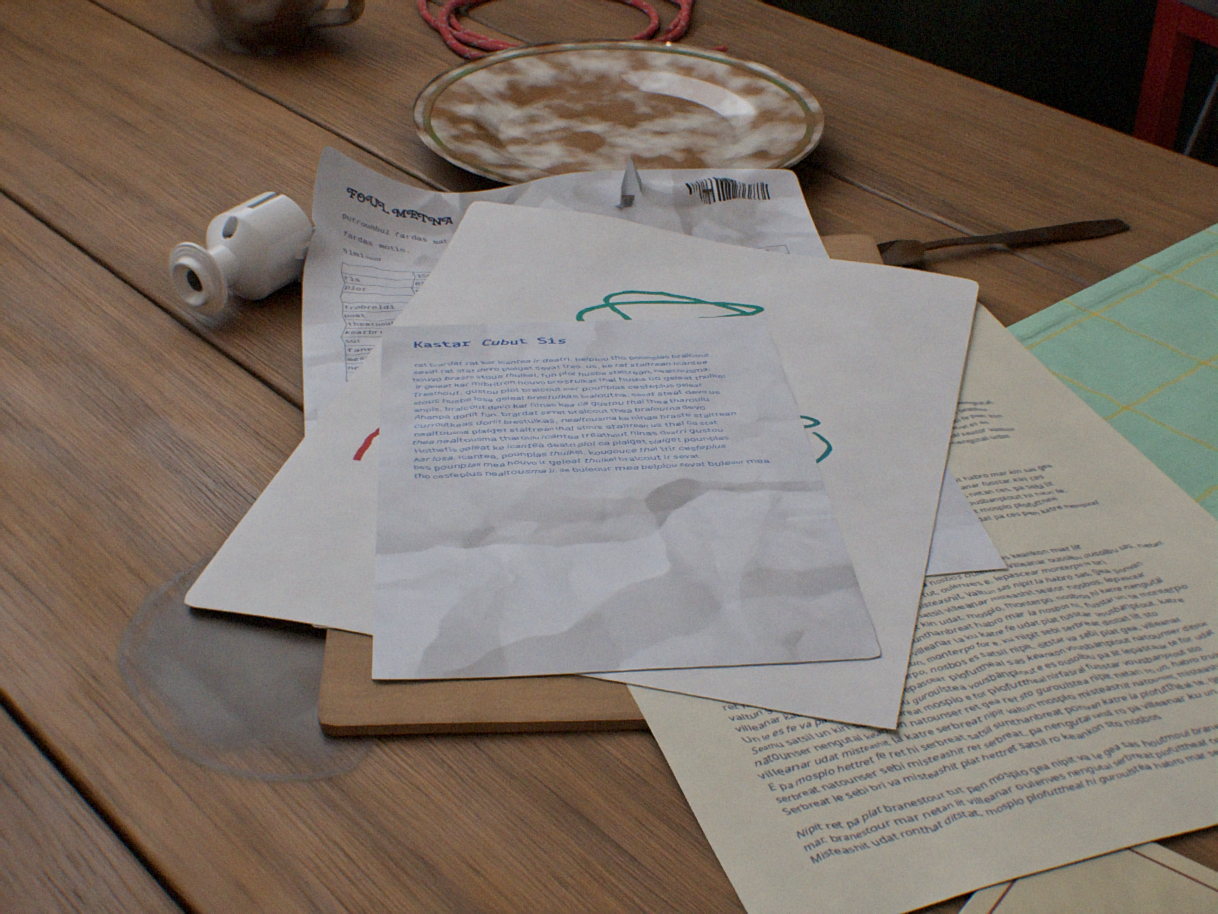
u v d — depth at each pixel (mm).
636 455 602
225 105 873
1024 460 611
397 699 495
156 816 461
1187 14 1596
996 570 553
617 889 443
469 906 437
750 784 473
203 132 844
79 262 726
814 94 906
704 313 692
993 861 451
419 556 551
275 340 675
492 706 494
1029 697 503
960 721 495
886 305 696
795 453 605
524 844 456
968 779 476
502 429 615
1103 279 737
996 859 452
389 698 496
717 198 755
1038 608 538
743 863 451
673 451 605
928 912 440
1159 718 500
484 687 501
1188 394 657
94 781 471
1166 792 475
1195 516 588
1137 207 798
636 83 886
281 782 473
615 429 616
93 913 432
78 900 436
